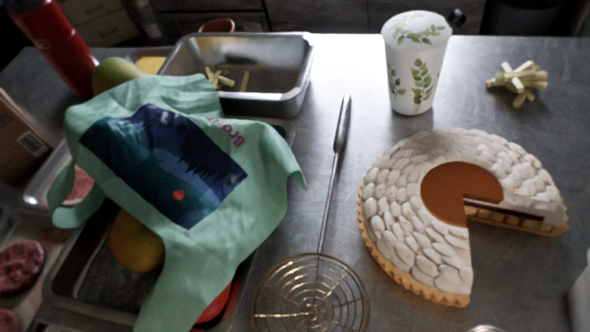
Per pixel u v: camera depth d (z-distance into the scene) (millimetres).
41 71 927
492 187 453
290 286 483
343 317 451
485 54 660
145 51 876
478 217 485
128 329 484
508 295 436
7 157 687
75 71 785
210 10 1937
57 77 901
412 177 473
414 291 431
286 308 468
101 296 510
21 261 595
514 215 457
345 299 463
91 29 2390
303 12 1808
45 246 624
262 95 594
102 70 582
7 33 1986
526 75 580
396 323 438
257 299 480
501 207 453
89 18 2342
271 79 706
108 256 542
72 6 2261
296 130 630
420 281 426
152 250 463
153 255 465
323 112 643
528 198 436
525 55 644
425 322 434
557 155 527
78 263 531
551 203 429
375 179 490
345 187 553
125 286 513
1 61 1923
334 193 550
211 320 470
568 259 447
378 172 494
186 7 1956
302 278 486
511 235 474
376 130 603
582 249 451
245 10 1934
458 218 438
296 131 629
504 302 432
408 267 430
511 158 472
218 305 428
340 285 473
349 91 662
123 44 2536
